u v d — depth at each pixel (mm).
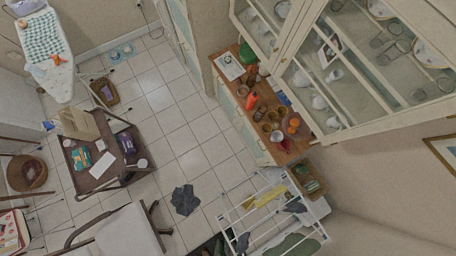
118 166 1412
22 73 2226
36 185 1955
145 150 2026
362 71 814
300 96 1040
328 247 1379
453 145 672
